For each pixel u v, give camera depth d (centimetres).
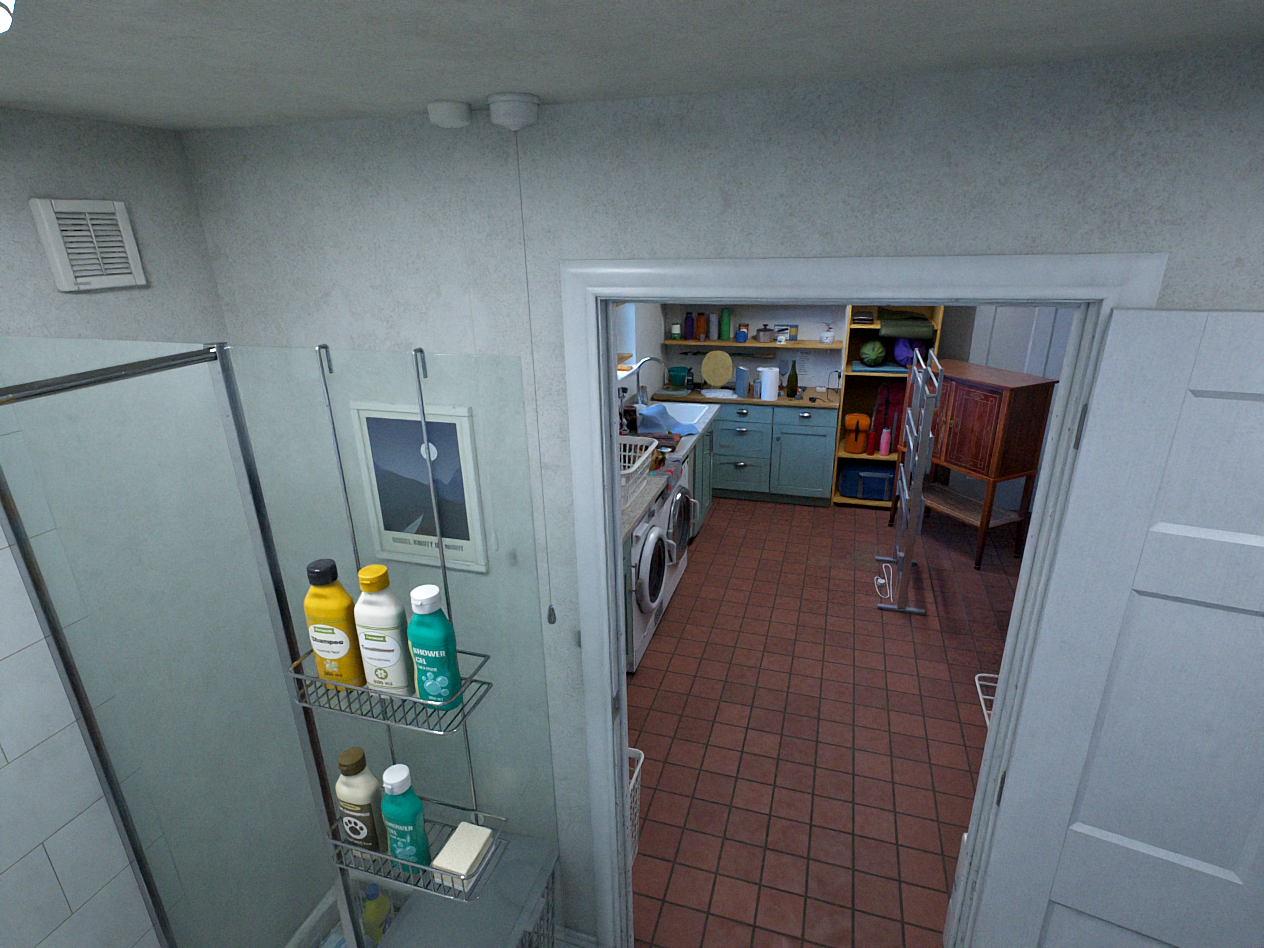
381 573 94.2
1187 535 110.9
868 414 548.4
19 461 128.3
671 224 128.3
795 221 121.7
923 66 103.7
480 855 109.8
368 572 94.5
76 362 136.8
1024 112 106.8
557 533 160.4
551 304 141.0
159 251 150.9
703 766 285.9
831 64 100.4
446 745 197.6
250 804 189.1
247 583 181.1
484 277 143.4
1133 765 126.7
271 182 150.7
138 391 149.0
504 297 143.6
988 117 108.3
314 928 216.5
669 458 382.6
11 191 124.4
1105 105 103.7
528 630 173.4
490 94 116.4
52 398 133.3
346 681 101.6
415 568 177.5
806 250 122.8
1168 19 83.2
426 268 146.7
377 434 164.1
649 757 291.3
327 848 131.3
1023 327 481.3
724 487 553.8
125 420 146.9
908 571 384.4
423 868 104.9
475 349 140.9
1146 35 90.3
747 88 116.5
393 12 71.7
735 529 504.7
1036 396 408.2
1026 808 138.9
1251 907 125.4
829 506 541.3
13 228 125.1
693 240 128.1
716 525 512.1
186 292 157.6
